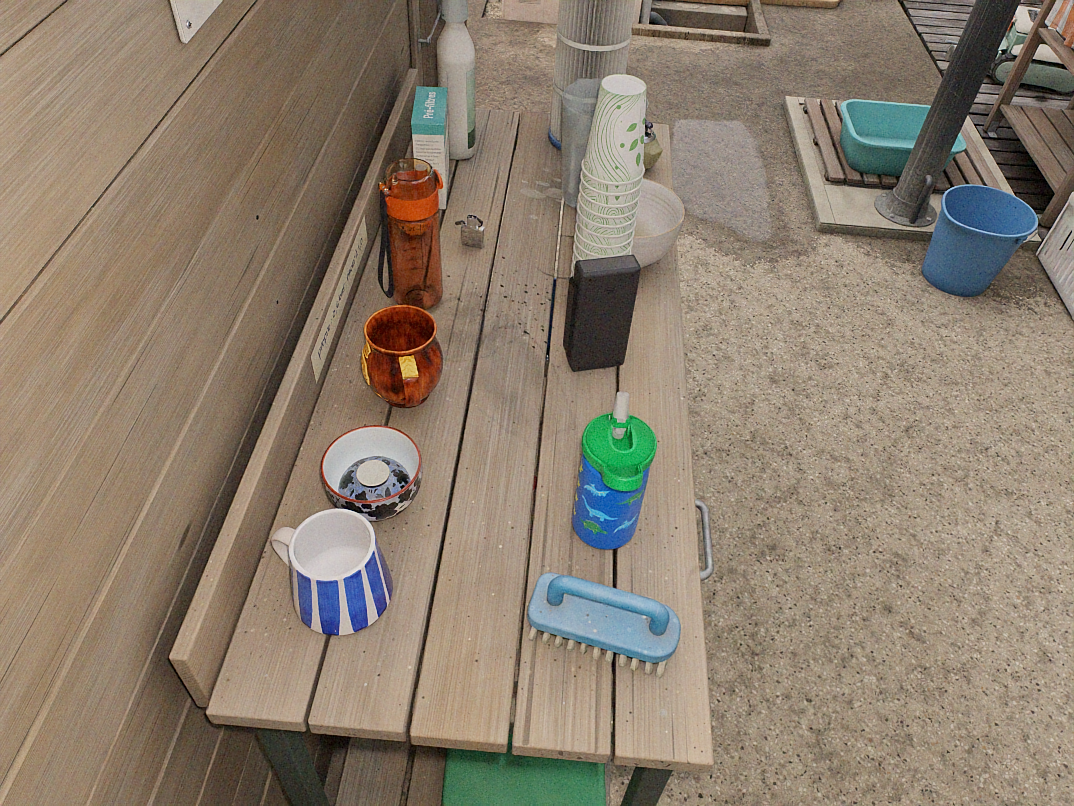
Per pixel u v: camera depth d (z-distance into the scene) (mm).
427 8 1785
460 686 794
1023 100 3528
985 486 2052
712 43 3771
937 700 1660
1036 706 1664
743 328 2414
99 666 650
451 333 1138
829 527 1939
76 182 563
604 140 976
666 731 776
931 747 1594
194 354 770
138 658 714
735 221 2793
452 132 1405
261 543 887
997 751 1596
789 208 2866
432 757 1308
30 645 558
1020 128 3091
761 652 1710
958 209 2599
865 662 1708
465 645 823
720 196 2894
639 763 768
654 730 776
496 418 1034
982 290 2573
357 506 856
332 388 1054
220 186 792
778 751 1572
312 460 973
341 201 1224
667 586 883
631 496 838
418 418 1027
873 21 4051
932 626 1774
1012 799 1536
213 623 773
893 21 4064
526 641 830
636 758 760
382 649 815
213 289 800
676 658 827
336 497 859
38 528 555
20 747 558
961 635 1764
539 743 761
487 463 984
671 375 1106
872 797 1524
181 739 821
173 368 730
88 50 563
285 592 852
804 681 1672
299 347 995
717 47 3745
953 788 1543
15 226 505
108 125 596
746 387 2245
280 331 1004
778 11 4072
